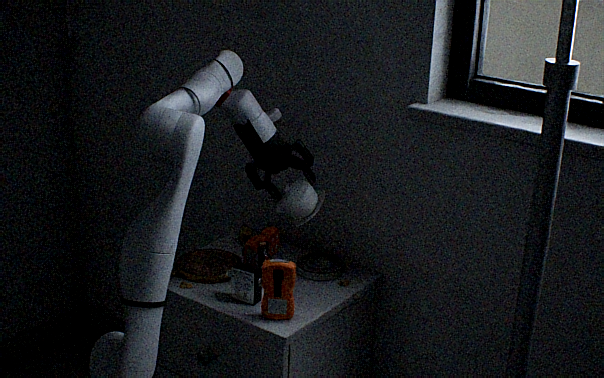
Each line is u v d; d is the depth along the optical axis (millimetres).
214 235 2252
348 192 1946
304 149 1761
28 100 2335
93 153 2470
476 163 1729
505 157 1686
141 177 2368
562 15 938
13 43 2247
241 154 2115
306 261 1954
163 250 1413
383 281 1954
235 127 1716
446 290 1856
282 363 1699
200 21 2079
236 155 2126
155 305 1432
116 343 1463
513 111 1731
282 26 1932
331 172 1960
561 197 1635
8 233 2388
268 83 2002
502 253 1748
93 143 2457
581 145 1542
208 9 2053
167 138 1375
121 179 2423
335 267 1924
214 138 2156
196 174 2231
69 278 2625
